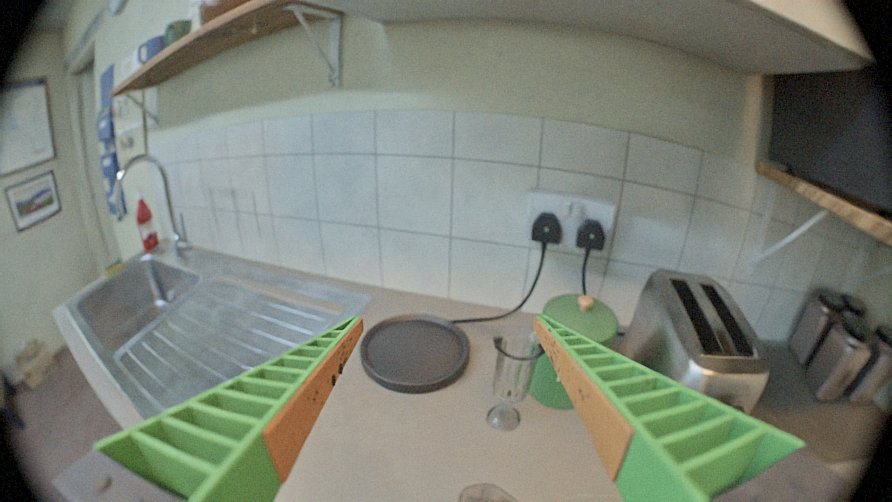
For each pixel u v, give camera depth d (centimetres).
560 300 45.6
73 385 105.8
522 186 57.6
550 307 44.3
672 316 33.6
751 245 46.6
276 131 66.4
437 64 53.9
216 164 75.8
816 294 42.1
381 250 71.4
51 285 121.5
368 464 36.6
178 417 5.2
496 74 52.0
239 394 6.6
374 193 66.2
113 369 39.9
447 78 54.6
